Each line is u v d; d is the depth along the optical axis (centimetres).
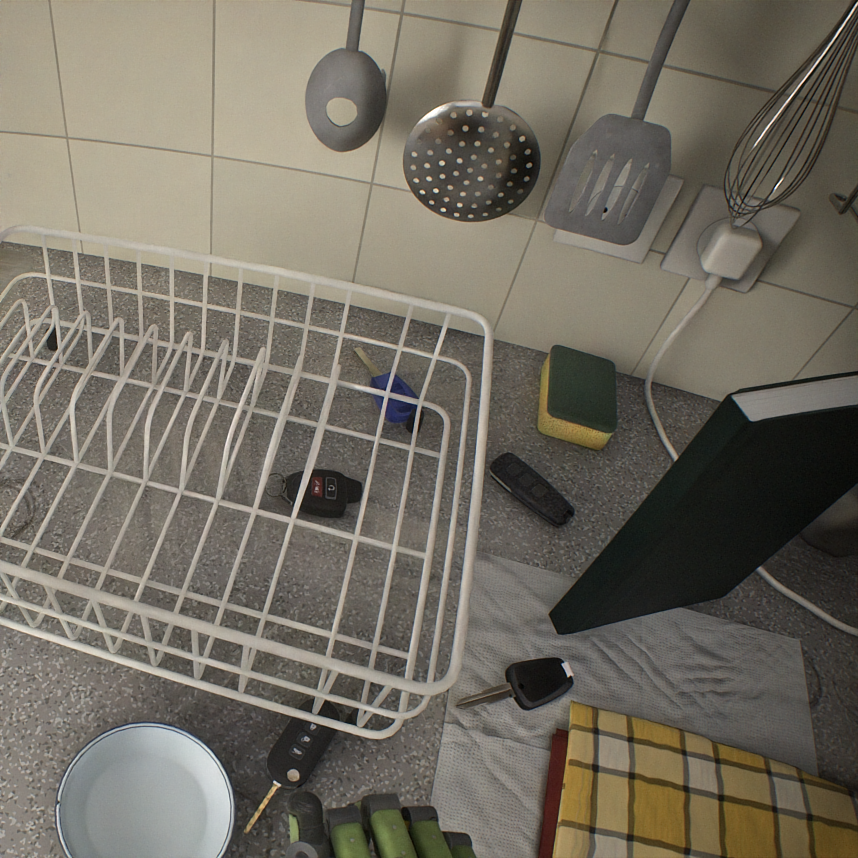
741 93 42.9
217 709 48.2
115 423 63.1
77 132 65.2
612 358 64.9
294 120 57.7
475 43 47.5
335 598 52.8
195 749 45.2
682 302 57.4
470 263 62.9
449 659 49.7
